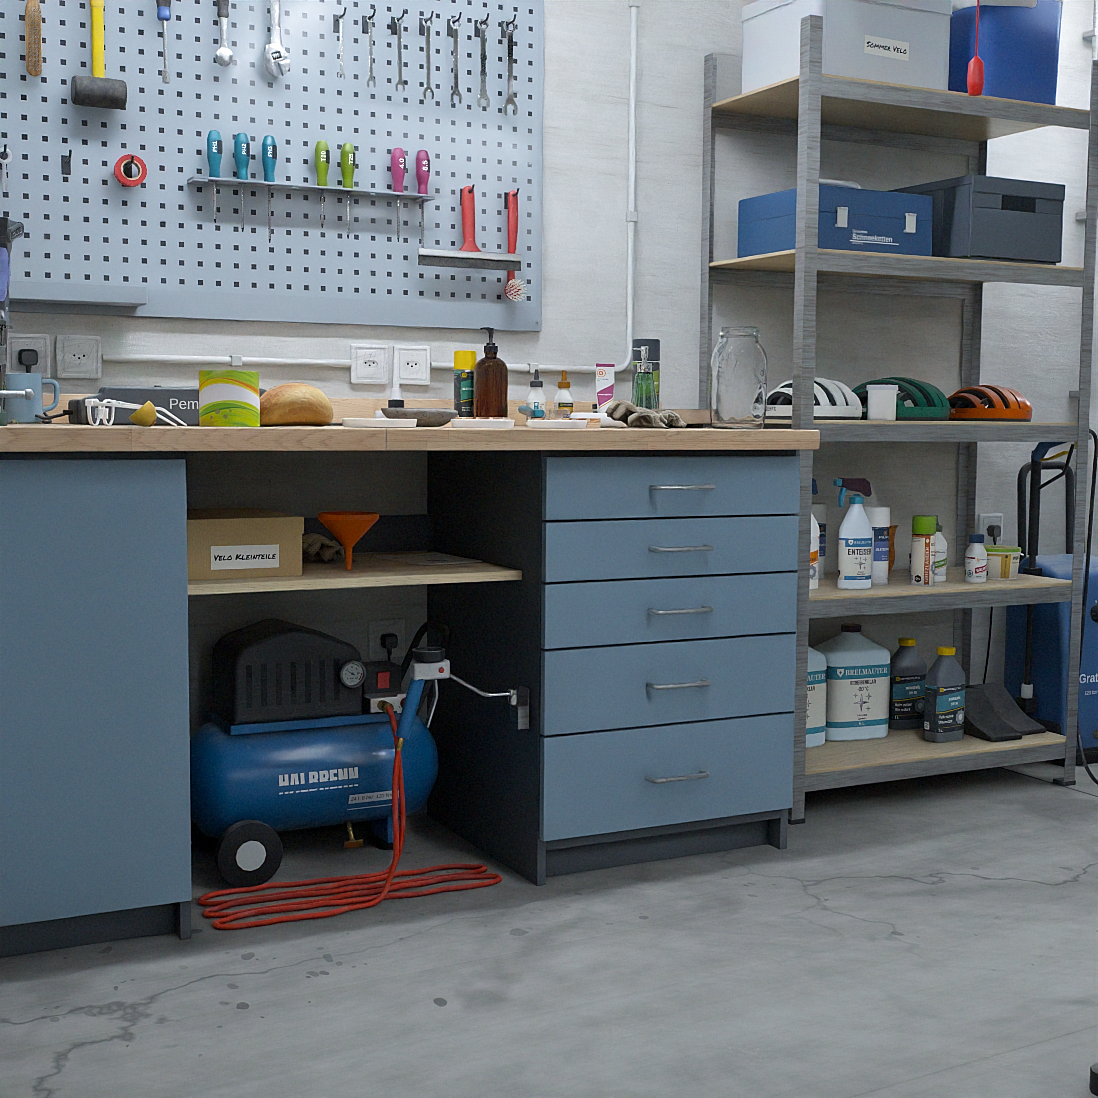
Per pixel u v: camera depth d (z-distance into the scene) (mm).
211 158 3038
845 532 3509
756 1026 2258
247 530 2756
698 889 2911
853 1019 2287
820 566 3730
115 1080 2057
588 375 3537
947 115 3660
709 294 3661
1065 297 4206
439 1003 2336
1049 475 4233
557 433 2785
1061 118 3579
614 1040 2203
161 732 2542
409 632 3383
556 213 3465
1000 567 3750
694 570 3004
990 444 4124
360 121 3215
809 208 3265
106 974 2444
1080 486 3700
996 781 3803
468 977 2445
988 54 3508
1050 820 3436
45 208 2939
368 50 3211
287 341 3200
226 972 2458
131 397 2733
